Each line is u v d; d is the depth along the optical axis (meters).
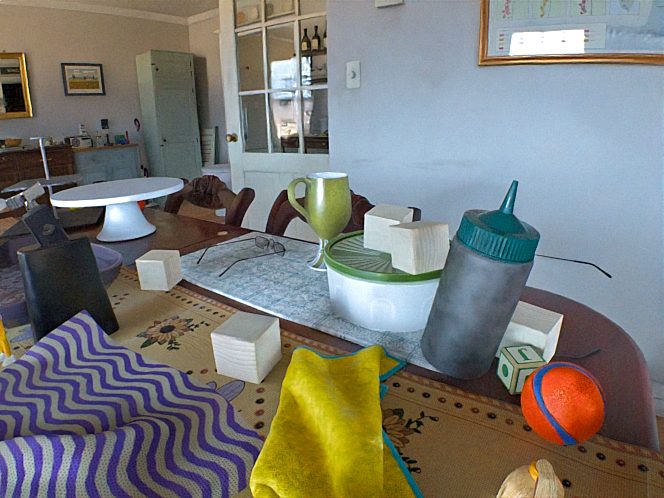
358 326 0.465
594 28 1.061
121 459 0.255
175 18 4.597
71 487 0.233
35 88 3.513
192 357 0.411
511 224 0.317
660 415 1.226
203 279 0.611
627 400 0.324
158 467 0.266
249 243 0.788
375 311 0.441
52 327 0.400
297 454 0.266
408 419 0.320
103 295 0.445
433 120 1.466
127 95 4.355
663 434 1.146
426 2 1.347
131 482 0.247
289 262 0.678
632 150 1.111
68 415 0.315
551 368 0.281
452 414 0.323
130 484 0.245
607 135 1.142
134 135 4.532
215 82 4.803
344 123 1.699
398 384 0.364
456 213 1.517
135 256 0.736
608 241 1.224
